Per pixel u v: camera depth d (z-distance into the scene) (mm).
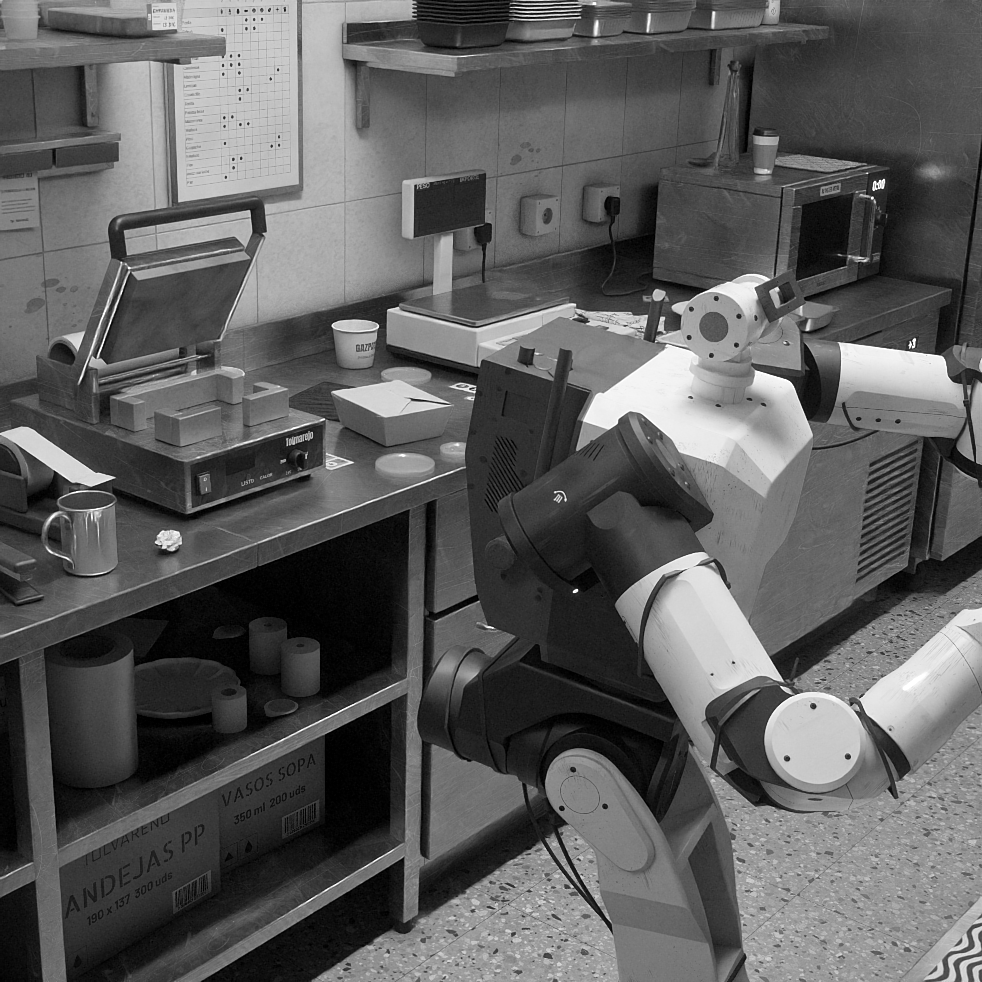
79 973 2558
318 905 2795
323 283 3408
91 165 2850
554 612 1610
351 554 2923
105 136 2829
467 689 1733
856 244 4123
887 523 4266
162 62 2675
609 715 1670
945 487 4399
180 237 3080
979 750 3755
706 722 1318
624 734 1705
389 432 2835
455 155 3636
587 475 1382
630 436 1370
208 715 2687
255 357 3274
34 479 2426
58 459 2404
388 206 3506
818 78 4340
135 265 2484
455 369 3330
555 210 3885
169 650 2910
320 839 2952
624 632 1583
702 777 1800
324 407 3054
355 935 3017
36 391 2879
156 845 2632
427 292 3637
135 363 2723
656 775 1693
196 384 2700
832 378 1755
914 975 1520
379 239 3509
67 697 2408
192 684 2772
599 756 1680
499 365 1563
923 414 1767
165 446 2510
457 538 2824
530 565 1395
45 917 2310
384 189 3484
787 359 1724
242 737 2621
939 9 4086
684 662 1325
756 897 3173
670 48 3648
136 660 2869
